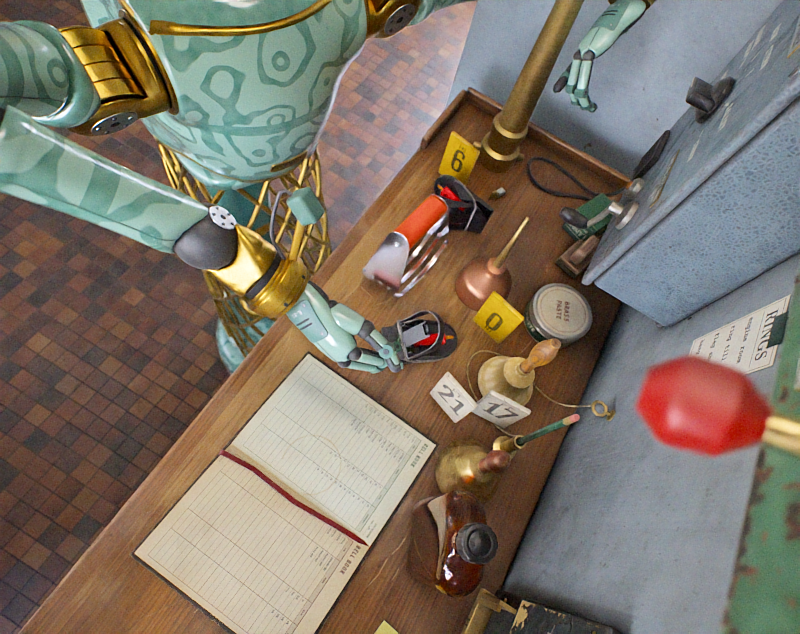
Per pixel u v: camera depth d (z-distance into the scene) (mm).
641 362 573
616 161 955
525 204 802
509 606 471
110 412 1389
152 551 504
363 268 651
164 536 511
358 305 672
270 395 597
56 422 1353
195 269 1611
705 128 441
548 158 855
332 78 558
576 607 411
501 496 605
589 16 777
